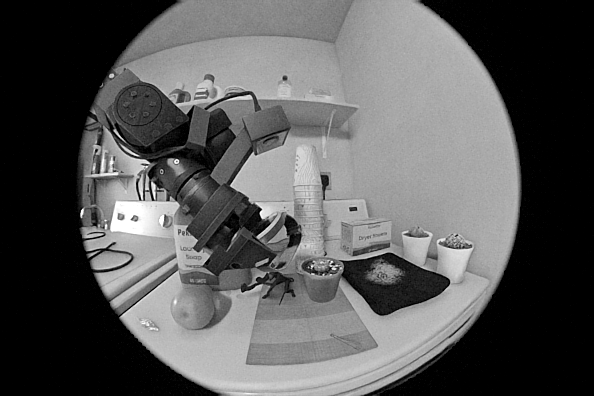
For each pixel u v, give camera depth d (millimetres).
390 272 265
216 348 118
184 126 145
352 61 786
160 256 334
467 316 131
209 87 667
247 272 291
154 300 170
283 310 210
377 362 97
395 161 557
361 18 564
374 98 646
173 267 320
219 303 214
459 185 287
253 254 125
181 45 797
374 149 700
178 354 90
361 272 310
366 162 780
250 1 577
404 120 480
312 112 751
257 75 887
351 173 946
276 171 876
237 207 133
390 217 590
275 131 151
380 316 175
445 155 328
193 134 136
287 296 251
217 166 156
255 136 146
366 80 684
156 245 407
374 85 626
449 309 136
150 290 211
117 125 88
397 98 494
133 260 262
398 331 135
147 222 530
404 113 474
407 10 280
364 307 205
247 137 162
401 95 469
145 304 151
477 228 226
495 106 155
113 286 142
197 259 245
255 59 890
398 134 524
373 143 704
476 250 218
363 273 305
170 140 150
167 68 778
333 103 663
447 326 117
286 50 930
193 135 136
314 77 948
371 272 307
